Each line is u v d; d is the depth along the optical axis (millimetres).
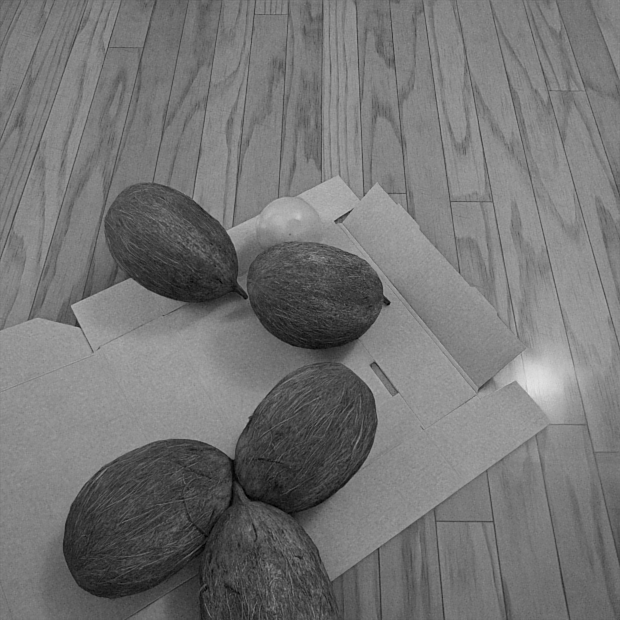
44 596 466
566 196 716
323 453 450
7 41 863
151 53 850
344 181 728
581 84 818
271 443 453
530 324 627
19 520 495
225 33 873
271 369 597
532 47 858
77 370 587
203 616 413
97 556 407
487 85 817
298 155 749
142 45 859
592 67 836
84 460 535
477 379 584
